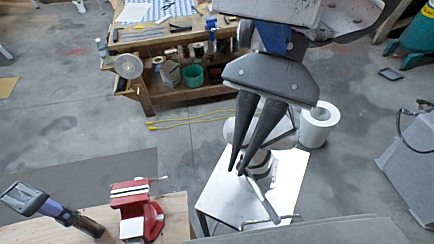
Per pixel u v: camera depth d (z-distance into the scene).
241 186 1.102
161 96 2.235
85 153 2.162
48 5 4.148
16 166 2.147
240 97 0.314
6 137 2.371
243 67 0.311
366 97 2.257
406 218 1.612
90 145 2.213
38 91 2.773
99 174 2.007
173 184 1.887
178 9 1.975
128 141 2.200
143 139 2.198
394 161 1.684
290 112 0.722
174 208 0.875
